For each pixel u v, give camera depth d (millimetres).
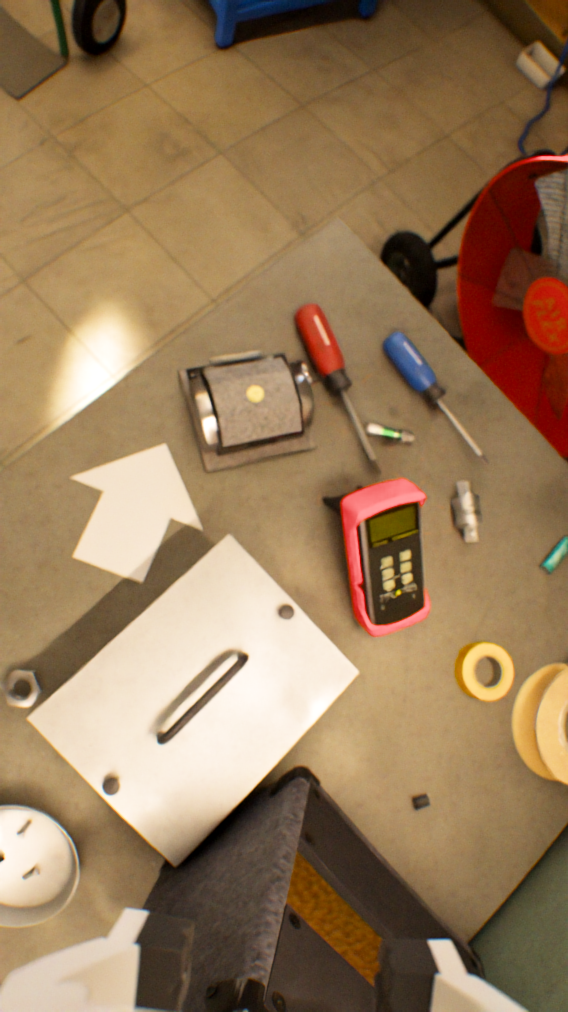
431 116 1875
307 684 534
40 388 1446
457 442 699
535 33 2007
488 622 666
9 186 1522
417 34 1952
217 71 1733
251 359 657
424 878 599
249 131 1711
